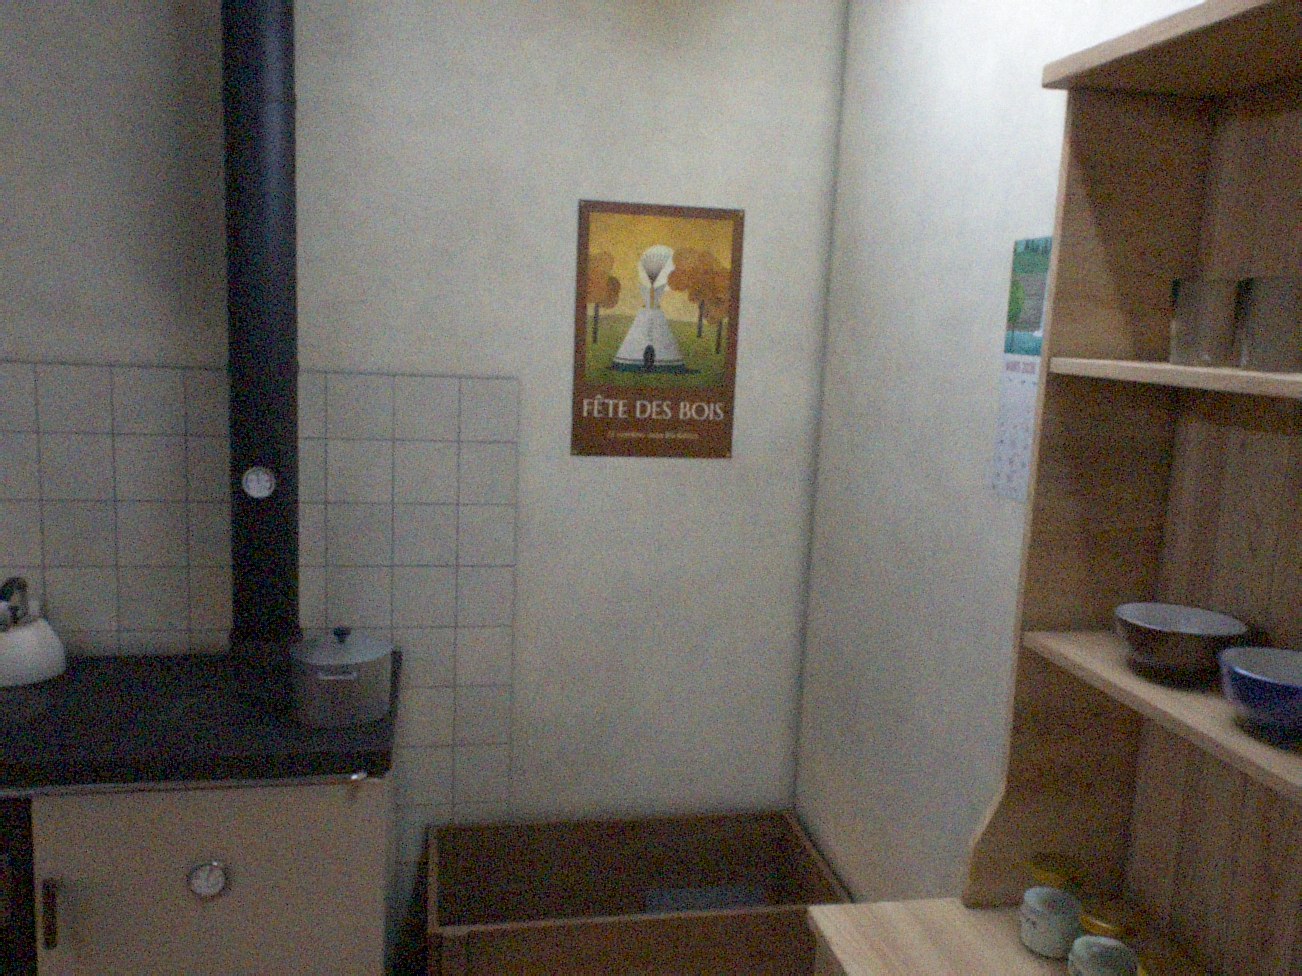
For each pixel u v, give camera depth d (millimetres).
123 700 2233
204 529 2518
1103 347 1369
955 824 2015
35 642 2312
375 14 2424
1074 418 1377
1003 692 1851
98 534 2477
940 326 2100
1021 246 1809
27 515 2444
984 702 1914
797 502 2789
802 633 2849
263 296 2277
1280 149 1238
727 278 2661
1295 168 1216
